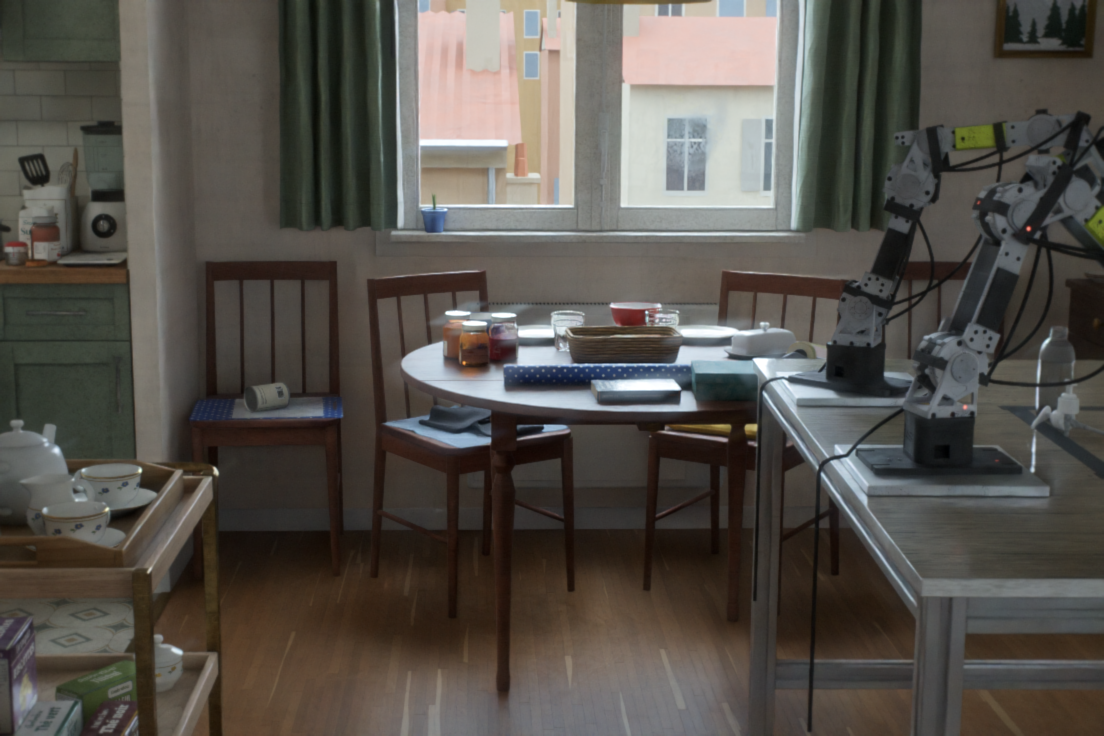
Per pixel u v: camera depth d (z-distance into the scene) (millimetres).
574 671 3932
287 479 5109
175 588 4545
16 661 2421
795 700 3758
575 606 4414
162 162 4452
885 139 4849
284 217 4885
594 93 4913
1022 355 5138
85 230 4712
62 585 2134
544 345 4093
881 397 2819
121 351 4423
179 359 4702
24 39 4511
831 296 4597
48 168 4696
